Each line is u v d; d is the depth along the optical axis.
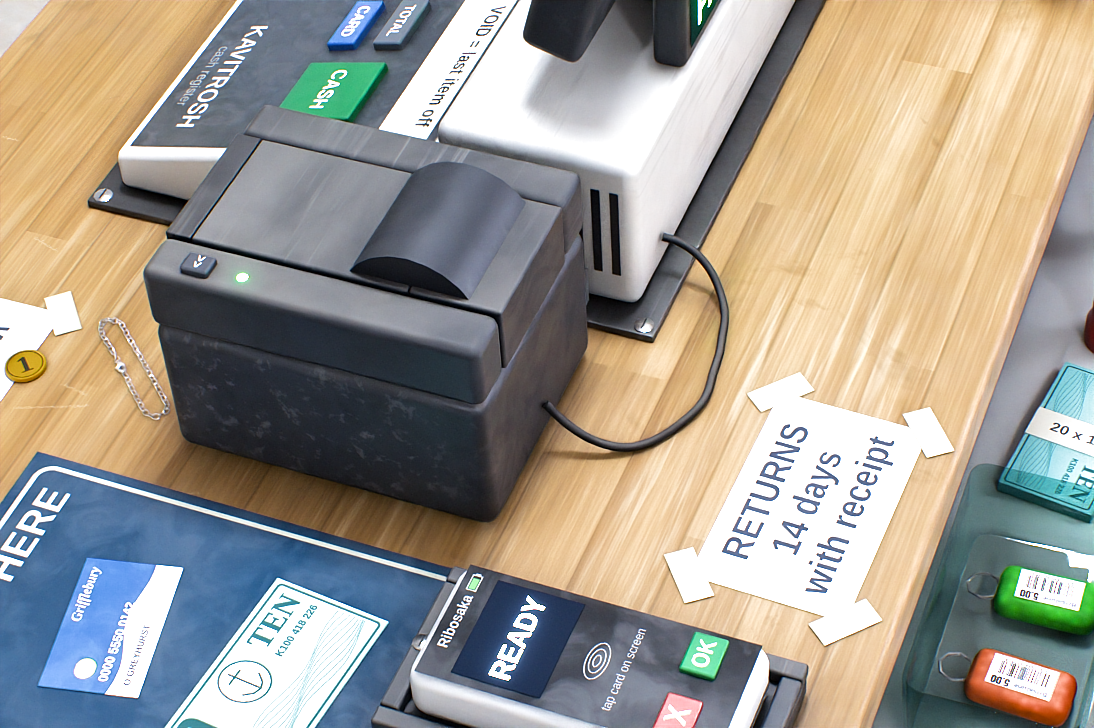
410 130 1.359
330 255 1.205
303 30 1.479
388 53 1.429
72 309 1.385
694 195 1.417
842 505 1.247
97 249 1.421
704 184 1.424
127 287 1.396
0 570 1.248
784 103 1.481
